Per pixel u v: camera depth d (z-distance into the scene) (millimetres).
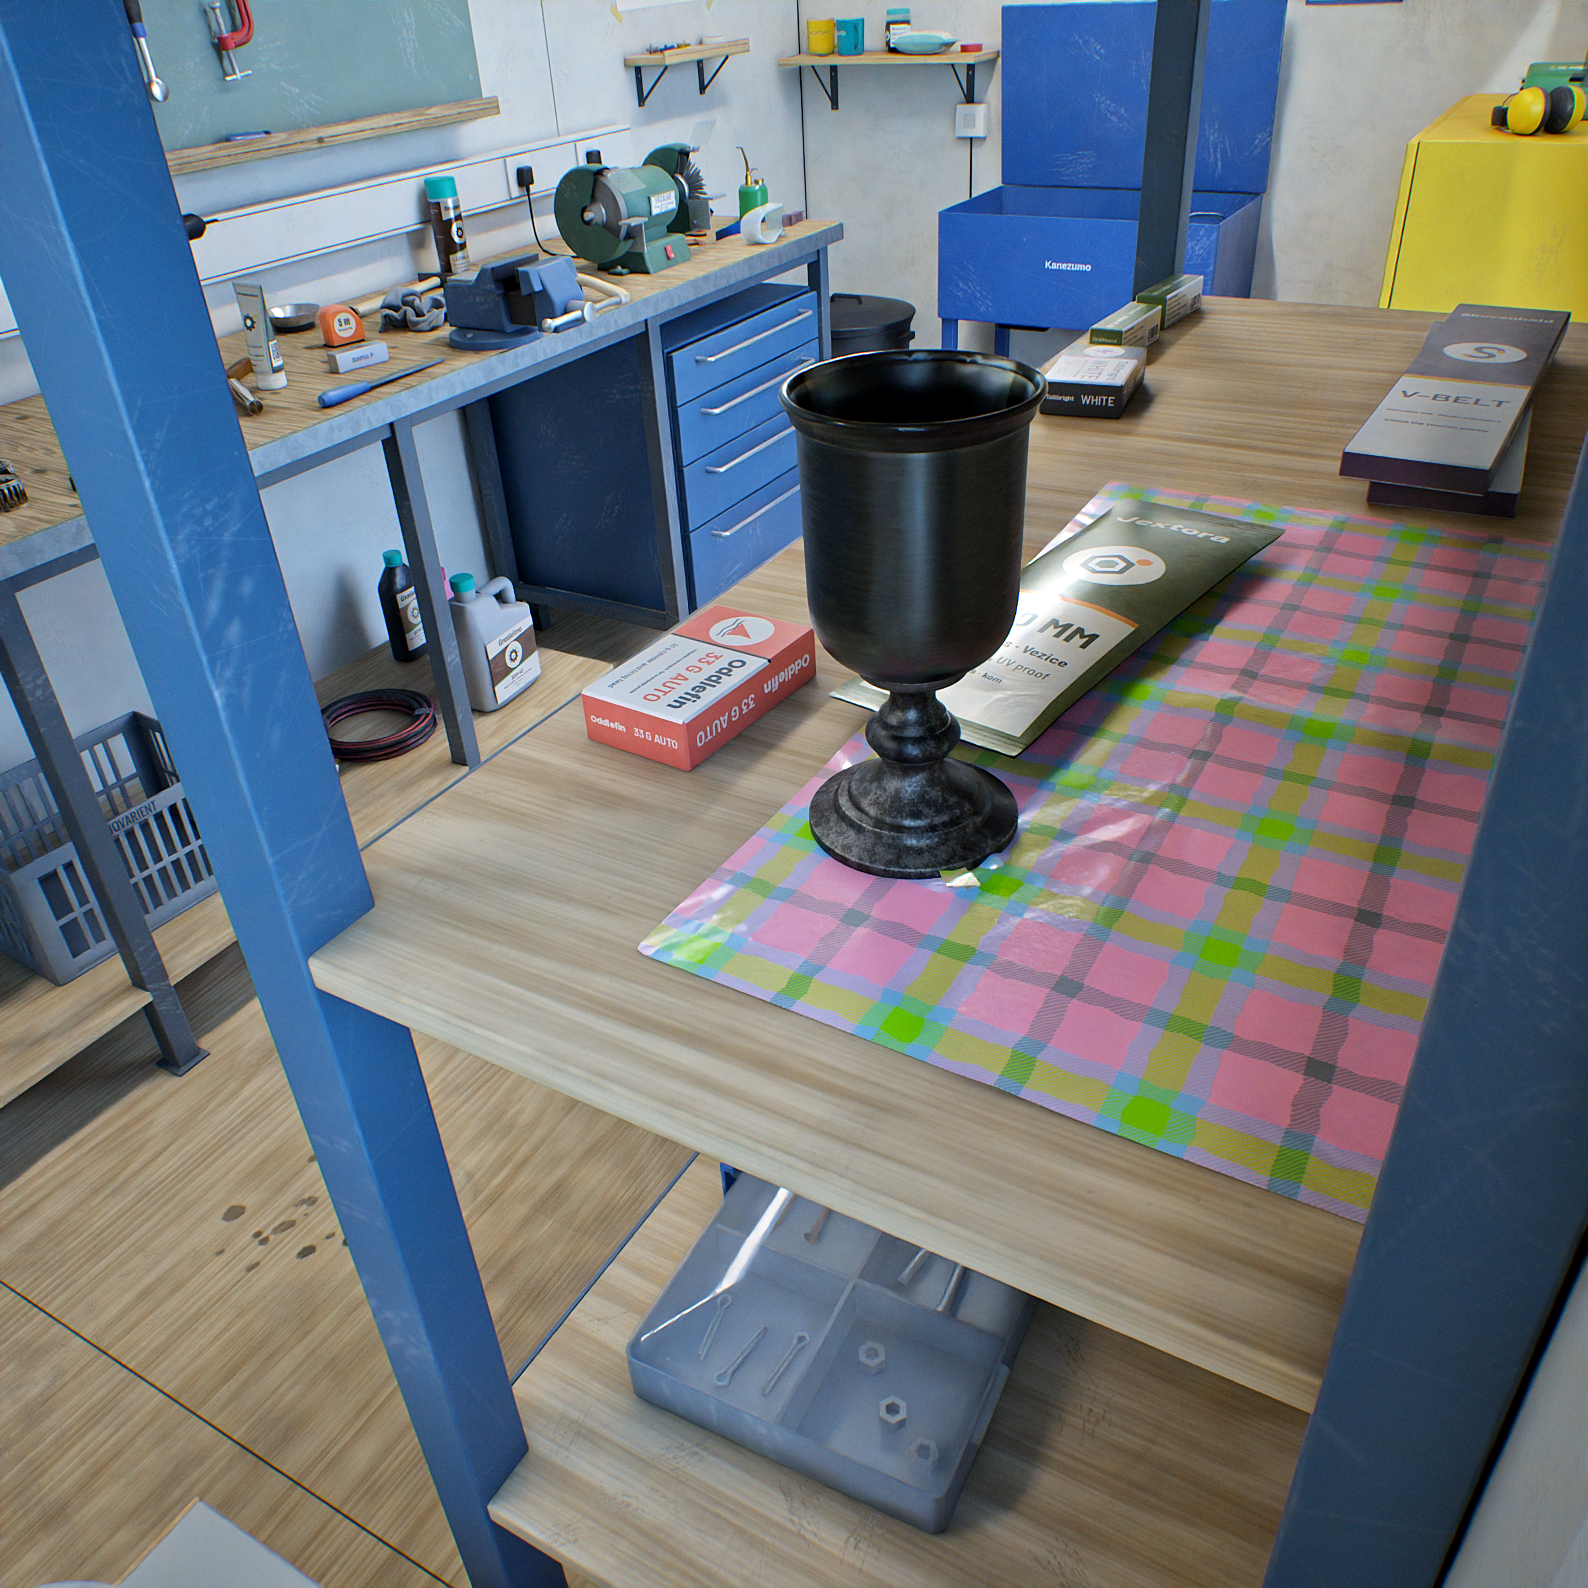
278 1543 1473
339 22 2557
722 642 573
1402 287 2682
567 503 3150
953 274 3567
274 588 395
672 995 418
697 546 3045
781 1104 376
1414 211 2605
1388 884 445
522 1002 418
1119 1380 665
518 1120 1995
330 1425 1591
